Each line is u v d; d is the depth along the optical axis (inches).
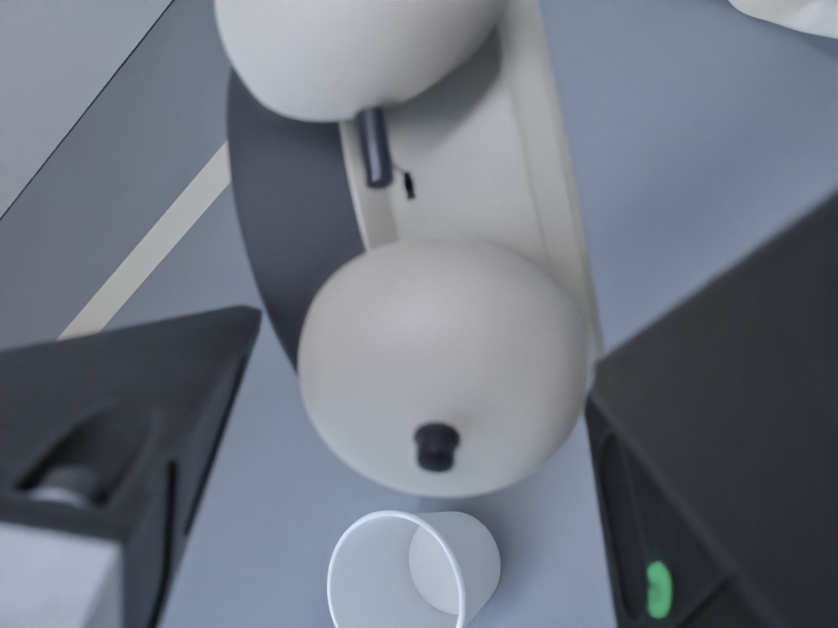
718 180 14.49
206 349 3.49
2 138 24.37
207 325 3.82
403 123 4.10
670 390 2.09
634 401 2.37
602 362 2.82
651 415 2.19
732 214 14.24
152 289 22.08
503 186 3.95
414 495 16.49
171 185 22.53
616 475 4.09
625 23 16.09
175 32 23.82
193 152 22.31
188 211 21.92
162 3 24.05
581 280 4.10
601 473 4.27
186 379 3.09
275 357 19.23
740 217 14.16
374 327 3.29
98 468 2.49
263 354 19.45
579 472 14.77
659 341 2.25
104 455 2.54
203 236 21.42
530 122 3.88
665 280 14.64
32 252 25.46
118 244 23.26
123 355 3.16
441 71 3.43
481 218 4.02
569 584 14.46
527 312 3.30
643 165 15.30
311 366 3.57
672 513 3.36
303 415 18.43
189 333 3.64
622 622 3.59
